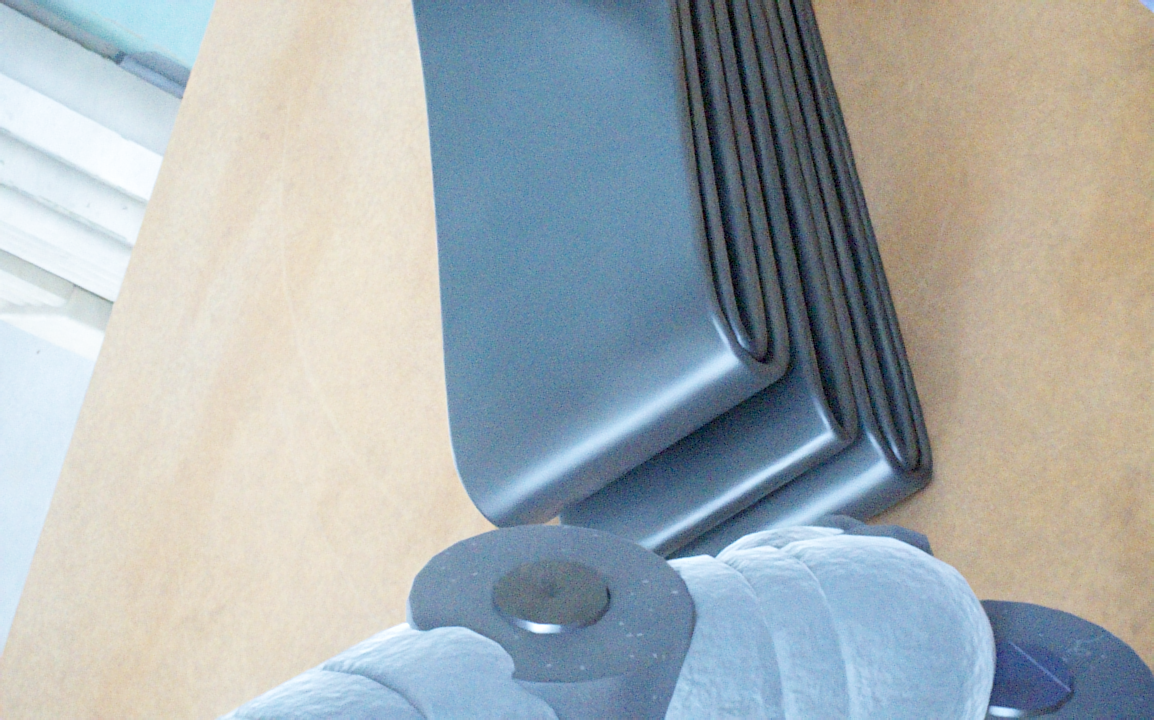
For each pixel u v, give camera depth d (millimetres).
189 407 508
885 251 400
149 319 528
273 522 478
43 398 2231
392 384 469
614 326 363
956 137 399
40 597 520
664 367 356
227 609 478
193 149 540
